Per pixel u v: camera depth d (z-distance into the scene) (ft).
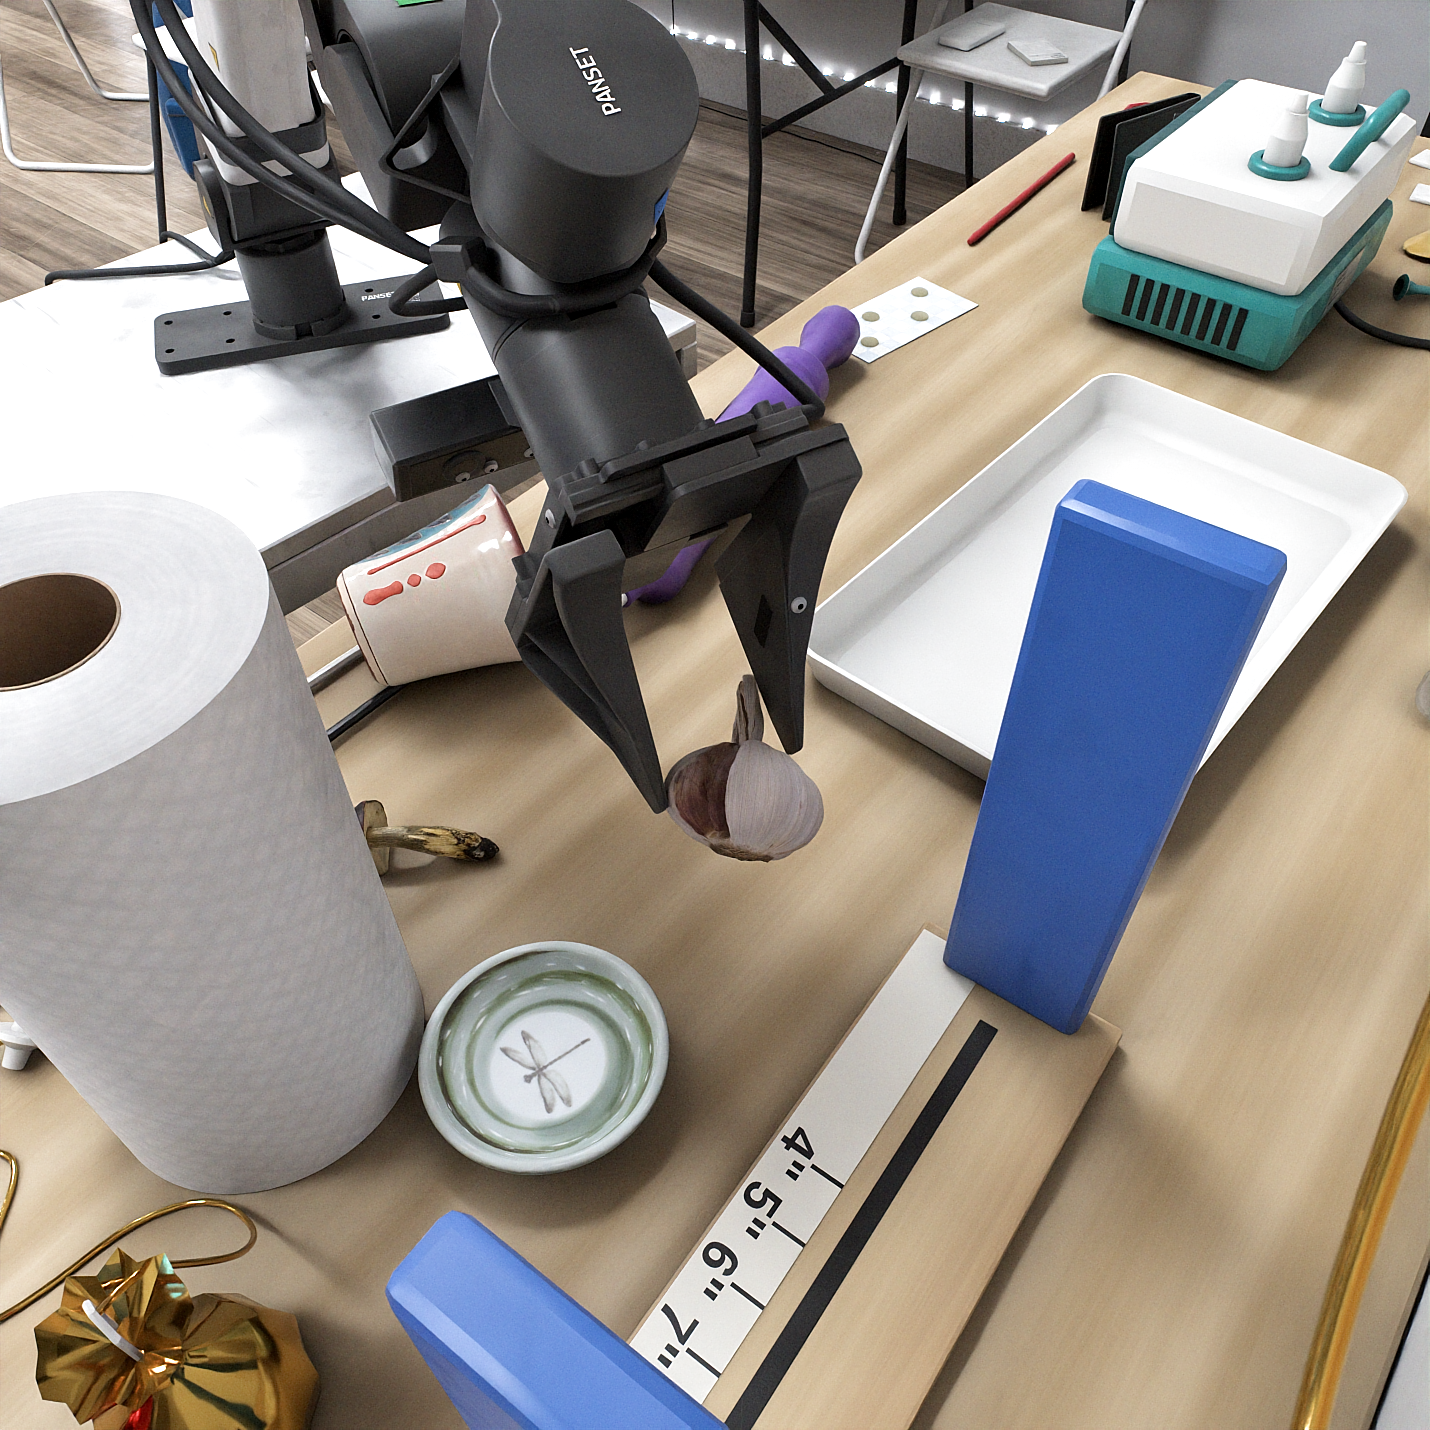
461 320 2.817
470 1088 1.515
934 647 2.092
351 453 2.452
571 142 1.017
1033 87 7.053
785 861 1.793
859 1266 1.359
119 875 1.007
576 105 1.026
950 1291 1.340
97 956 1.065
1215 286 2.616
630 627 2.146
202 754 0.997
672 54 1.065
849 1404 1.264
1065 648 1.147
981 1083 1.508
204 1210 1.445
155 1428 1.122
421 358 2.702
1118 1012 1.618
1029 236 3.176
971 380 2.697
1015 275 3.030
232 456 2.447
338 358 2.705
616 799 1.876
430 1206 1.447
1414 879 1.763
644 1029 1.549
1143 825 1.229
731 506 1.260
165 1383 1.120
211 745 1.002
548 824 1.843
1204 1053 1.576
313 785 1.175
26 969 1.074
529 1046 1.559
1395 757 1.925
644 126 1.042
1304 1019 1.609
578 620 1.167
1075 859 1.324
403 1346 1.341
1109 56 7.556
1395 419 2.580
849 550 2.290
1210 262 2.600
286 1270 1.397
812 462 1.177
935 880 1.767
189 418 2.543
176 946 1.095
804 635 1.343
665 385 1.239
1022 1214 1.399
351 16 1.220
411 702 2.023
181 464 2.429
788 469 1.199
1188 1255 1.402
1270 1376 1.315
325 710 2.011
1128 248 2.706
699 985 1.650
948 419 2.591
